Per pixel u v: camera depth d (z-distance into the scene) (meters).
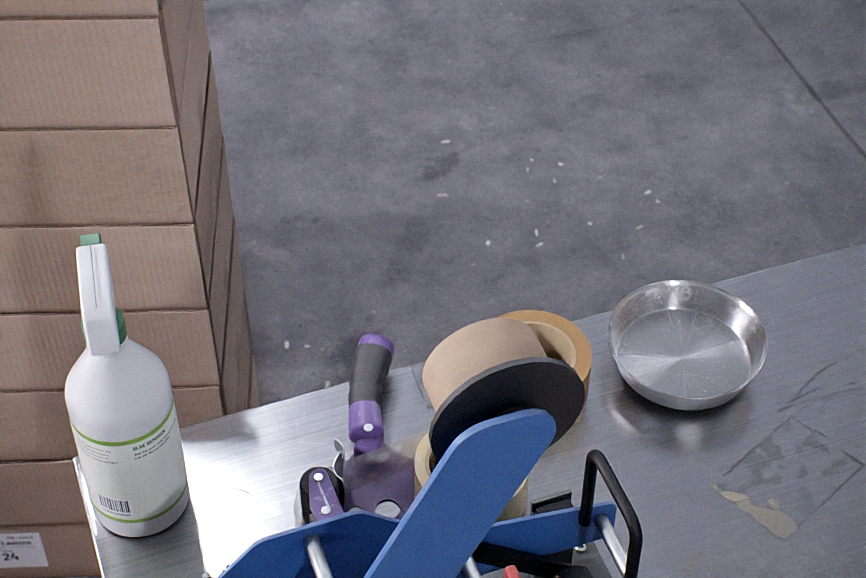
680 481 1.481
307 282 2.829
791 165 3.022
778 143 3.063
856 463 1.494
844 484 1.478
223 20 3.329
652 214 2.938
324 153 3.055
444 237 2.902
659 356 1.566
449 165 3.031
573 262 2.858
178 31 1.782
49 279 1.942
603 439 1.513
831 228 2.910
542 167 3.025
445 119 3.119
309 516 1.390
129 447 1.345
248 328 2.491
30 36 1.672
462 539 1.116
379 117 3.124
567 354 1.545
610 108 3.136
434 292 2.811
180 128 1.785
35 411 2.122
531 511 1.343
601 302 2.792
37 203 1.851
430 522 1.087
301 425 1.527
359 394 1.496
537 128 3.099
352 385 1.508
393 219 2.934
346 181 3.003
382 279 2.833
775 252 2.870
